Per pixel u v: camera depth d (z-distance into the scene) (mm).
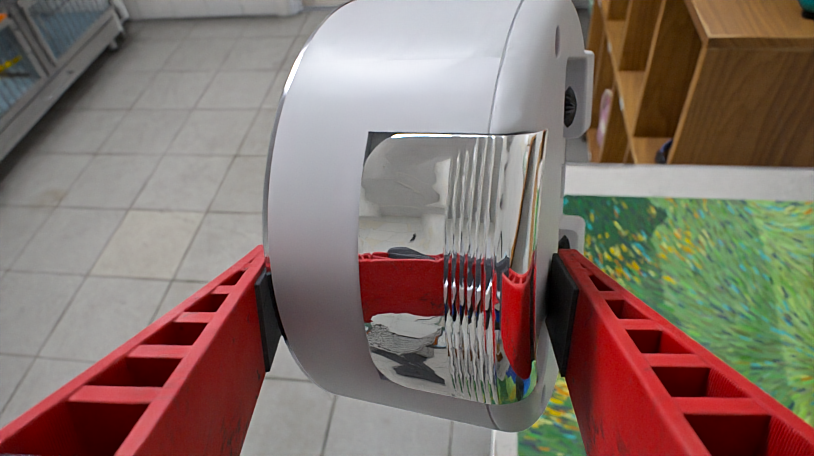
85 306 1760
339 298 103
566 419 459
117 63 2808
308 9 3005
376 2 121
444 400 109
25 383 1588
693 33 1006
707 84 805
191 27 2997
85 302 1771
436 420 1408
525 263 90
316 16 2945
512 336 93
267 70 2621
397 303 97
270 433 1424
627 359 79
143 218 2012
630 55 1318
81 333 1690
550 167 110
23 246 1971
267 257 106
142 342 83
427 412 120
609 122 1460
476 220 88
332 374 118
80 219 2040
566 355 109
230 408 92
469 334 93
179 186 2113
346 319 104
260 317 107
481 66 94
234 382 93
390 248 94
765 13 782
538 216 94
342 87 103
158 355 80
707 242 568
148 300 1754
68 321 1726
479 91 92
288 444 1400
